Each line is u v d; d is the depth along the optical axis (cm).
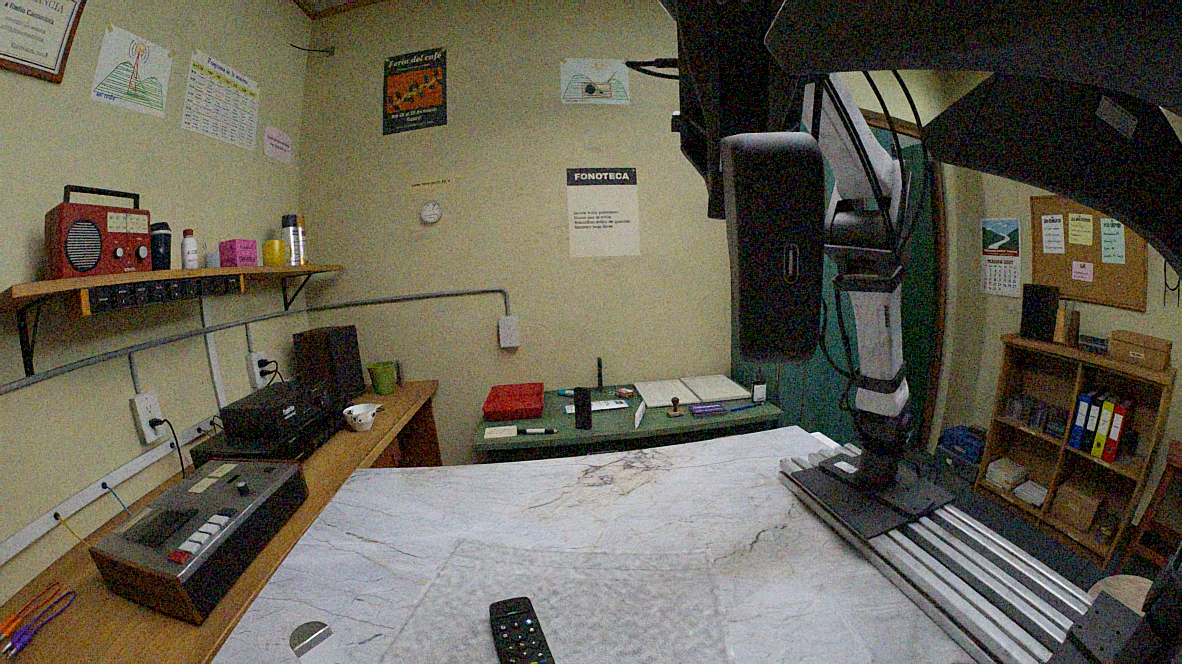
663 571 46.8
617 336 168.0
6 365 22.6
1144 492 58.8
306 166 140.8
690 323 170.1
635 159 155.4
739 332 9.1
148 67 49.5
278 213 128.6
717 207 27.7
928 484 47.7
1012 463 142.8
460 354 163.0
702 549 50.3
